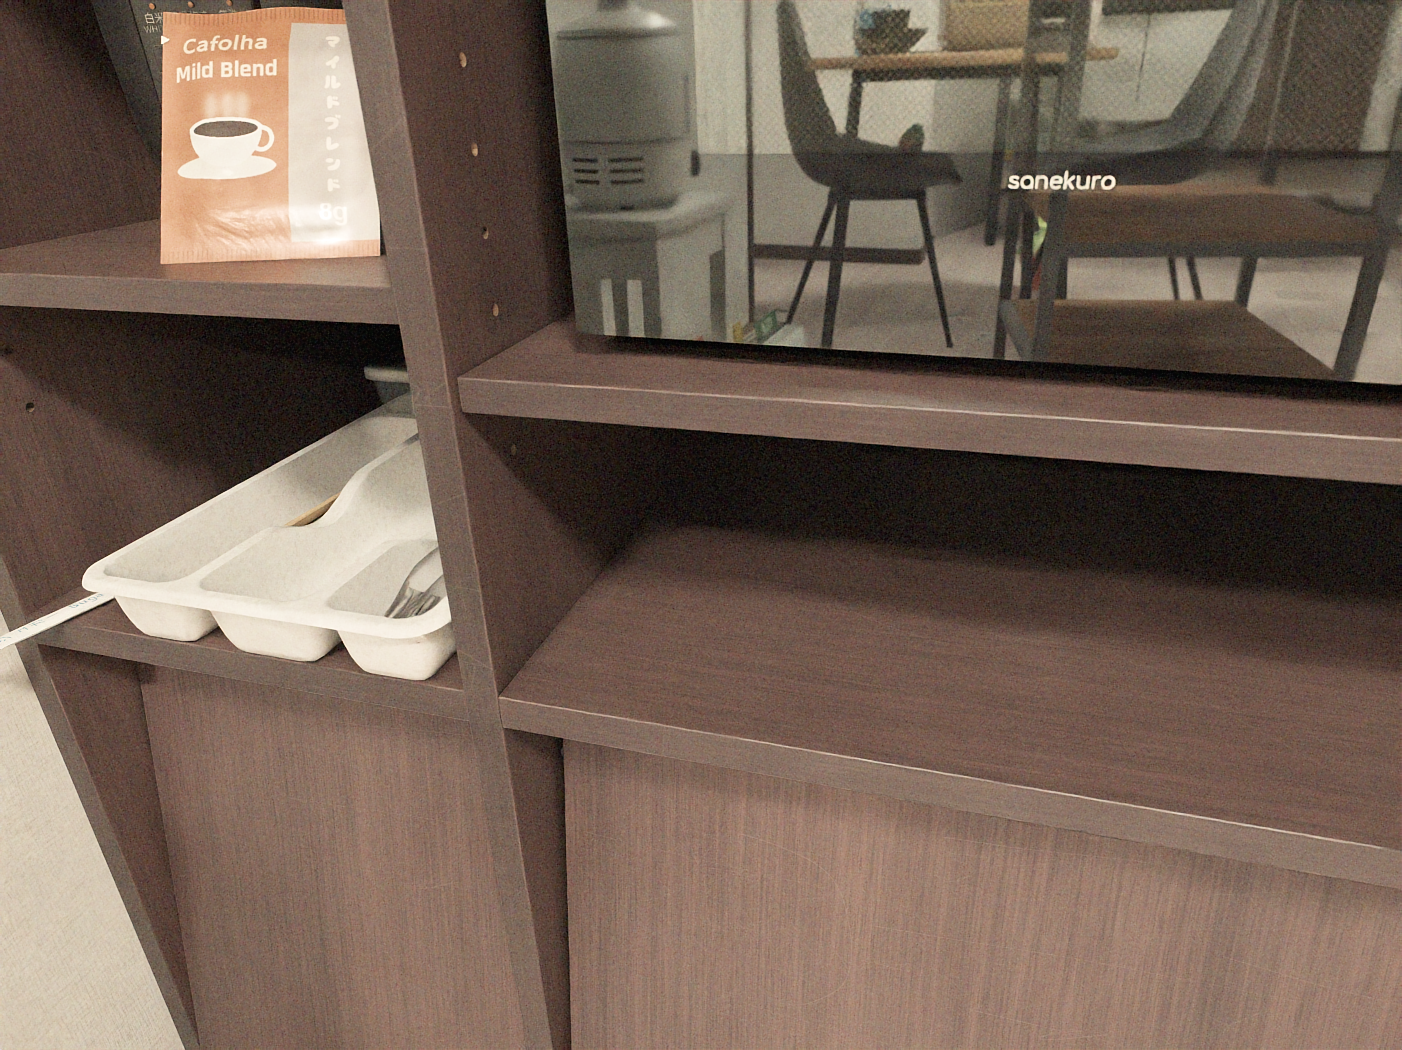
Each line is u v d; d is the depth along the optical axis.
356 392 0.772
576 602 0.514
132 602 0.475
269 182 0.429
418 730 0.536
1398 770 0.375
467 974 0.576
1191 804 0.362
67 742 0.561
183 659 0.495
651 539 0.579
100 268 0.426
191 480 0.621
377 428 0.676
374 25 0.319
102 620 0.513
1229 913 0.424
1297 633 0.464
